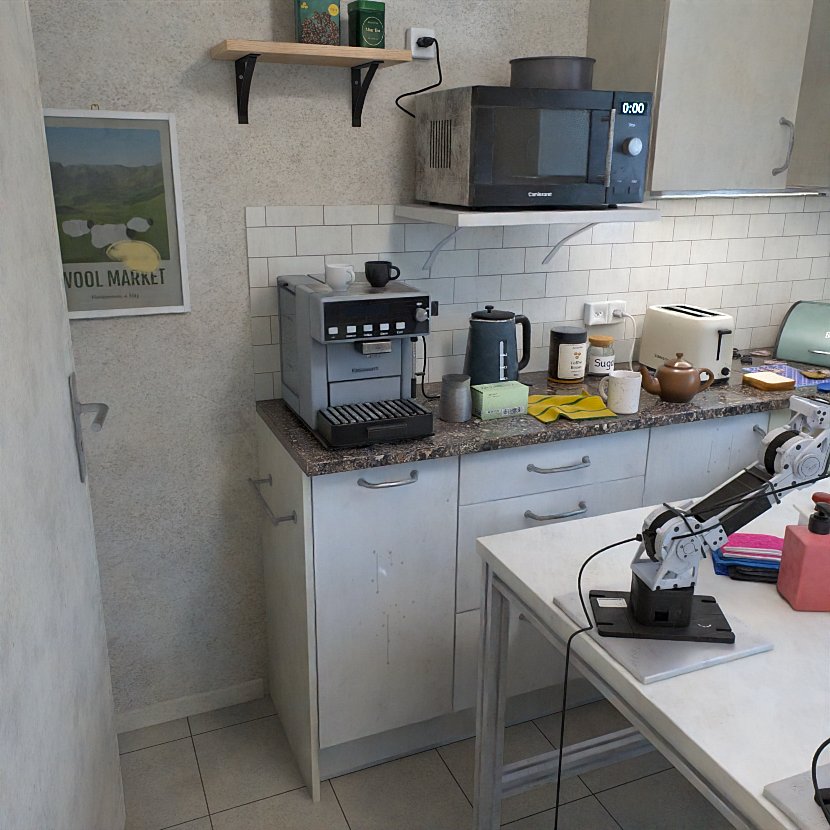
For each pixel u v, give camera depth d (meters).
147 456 2.079
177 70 1.860
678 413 2.076
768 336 2.796
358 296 1.737
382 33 1.883
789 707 1.146
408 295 1.777
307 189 2.049
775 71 2.104
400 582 1.933
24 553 1.149
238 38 1.892
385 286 1.864
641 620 1.299
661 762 2.161
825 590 1.373
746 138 2.128
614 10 2.115
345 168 2.072
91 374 1.970
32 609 1.176
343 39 1.983
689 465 2.196
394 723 2.044
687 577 1.280
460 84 2.129
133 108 1.847
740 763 1.039
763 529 1.691
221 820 1.962
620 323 2.536
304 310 1.820
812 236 2.746
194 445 2.119
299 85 1.973
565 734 2.259
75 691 1.451
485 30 2.116
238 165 1.969
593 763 1.880
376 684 1.989
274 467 2.013
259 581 2.303
